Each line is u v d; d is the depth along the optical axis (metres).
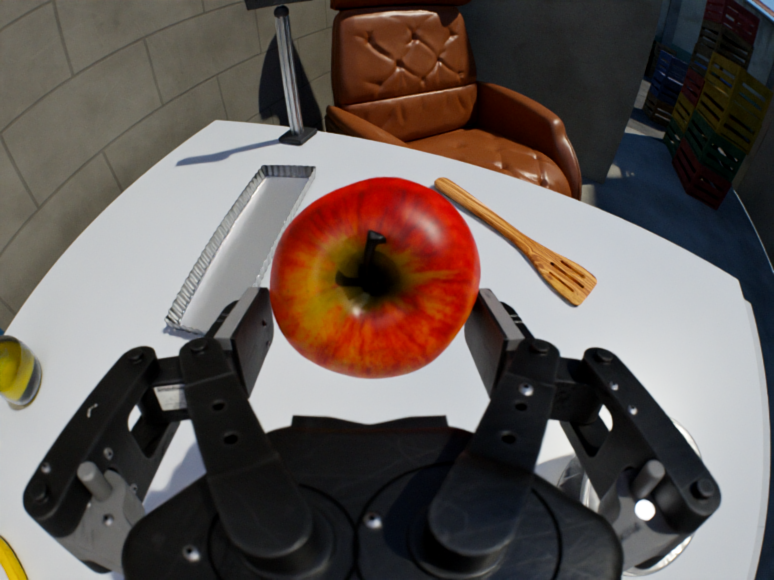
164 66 0.596
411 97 1.106
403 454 0.057
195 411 0.055
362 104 1.058
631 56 1.160
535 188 0.568
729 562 0.167
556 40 1.313
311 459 0.055
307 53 1.075
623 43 1.132
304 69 1.107
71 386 0.328
